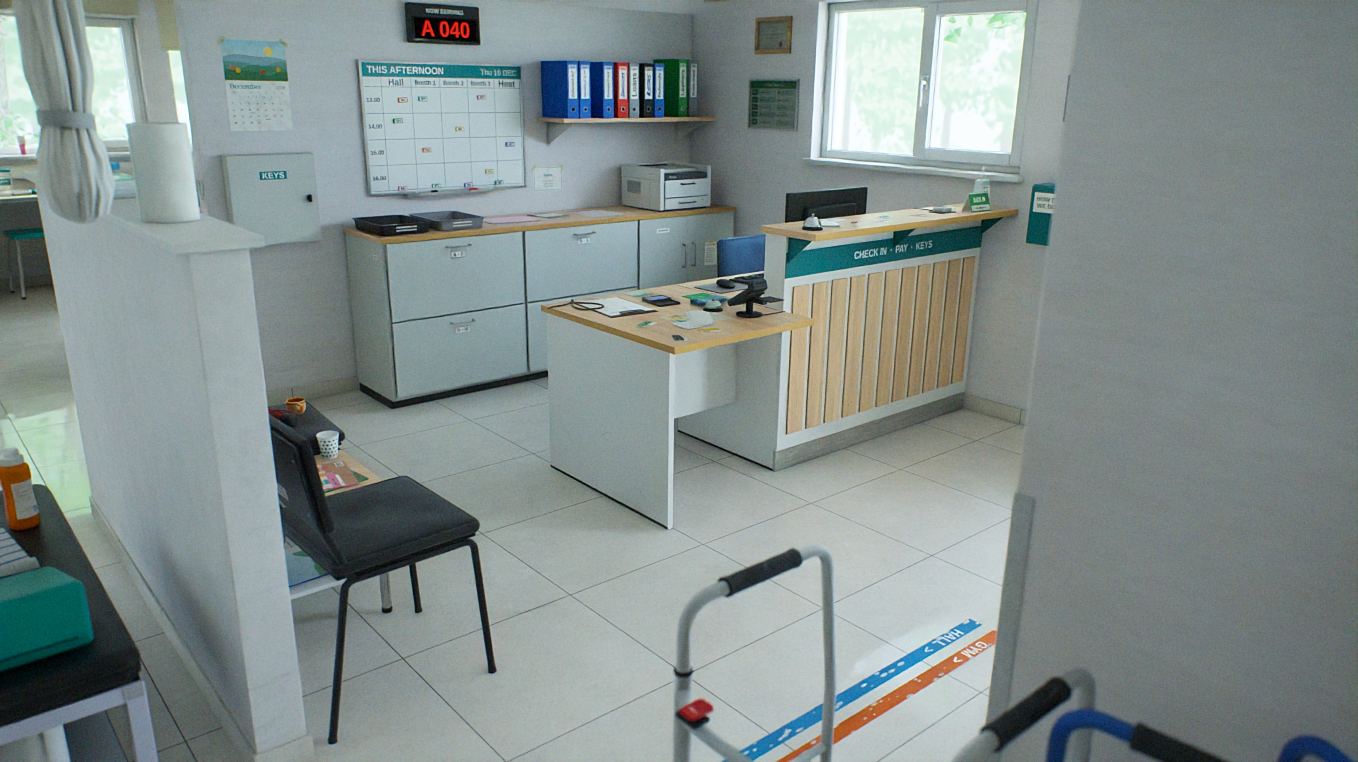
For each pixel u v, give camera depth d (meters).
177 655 2.880
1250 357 1.307
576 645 2.961
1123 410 1.457
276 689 2.336
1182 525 1.420
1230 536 1.370
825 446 4.519
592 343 3.907
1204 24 1.276
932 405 5.027
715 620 3.112
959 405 5.199
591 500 3.998
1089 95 1.409
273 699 2.337
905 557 3.550
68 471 4.214
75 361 3.458
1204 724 1.449
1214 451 1.366
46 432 4.674
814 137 5.731
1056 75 4.517
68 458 4.358
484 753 2.477
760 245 5.136
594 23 5.836
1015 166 4.831
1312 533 1.288
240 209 4.693
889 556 3.556
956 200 5.048
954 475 4.314
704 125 6.406
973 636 3.042
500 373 5.405
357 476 3.069
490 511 3.881
